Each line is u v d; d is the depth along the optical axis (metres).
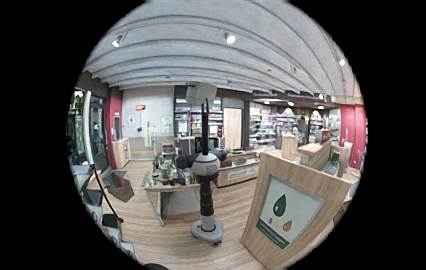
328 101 2.693
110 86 2.007
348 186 0.133
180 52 1.685
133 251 0.181
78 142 0.784
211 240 0.822
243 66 2.356
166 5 0.398
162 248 0.653
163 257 0.496
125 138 3.177
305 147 0.493
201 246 0.837
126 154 3.330
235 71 2.764
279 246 0.393
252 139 4.963
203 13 0.700
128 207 1.203
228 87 4.148
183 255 0.629
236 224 1.271
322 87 2.248
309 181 0.381
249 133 4.838
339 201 0.154
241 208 1.656
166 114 3.868
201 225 1.033
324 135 0.542
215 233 0.911
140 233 0.764
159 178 1.185
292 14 0.364
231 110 4.883
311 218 0.282
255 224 0.740
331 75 1.266
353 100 1.276
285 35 0.888
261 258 0.488
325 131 0.551
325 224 0.165
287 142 3.755
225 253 0.720
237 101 4.876
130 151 3.433
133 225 0.852
